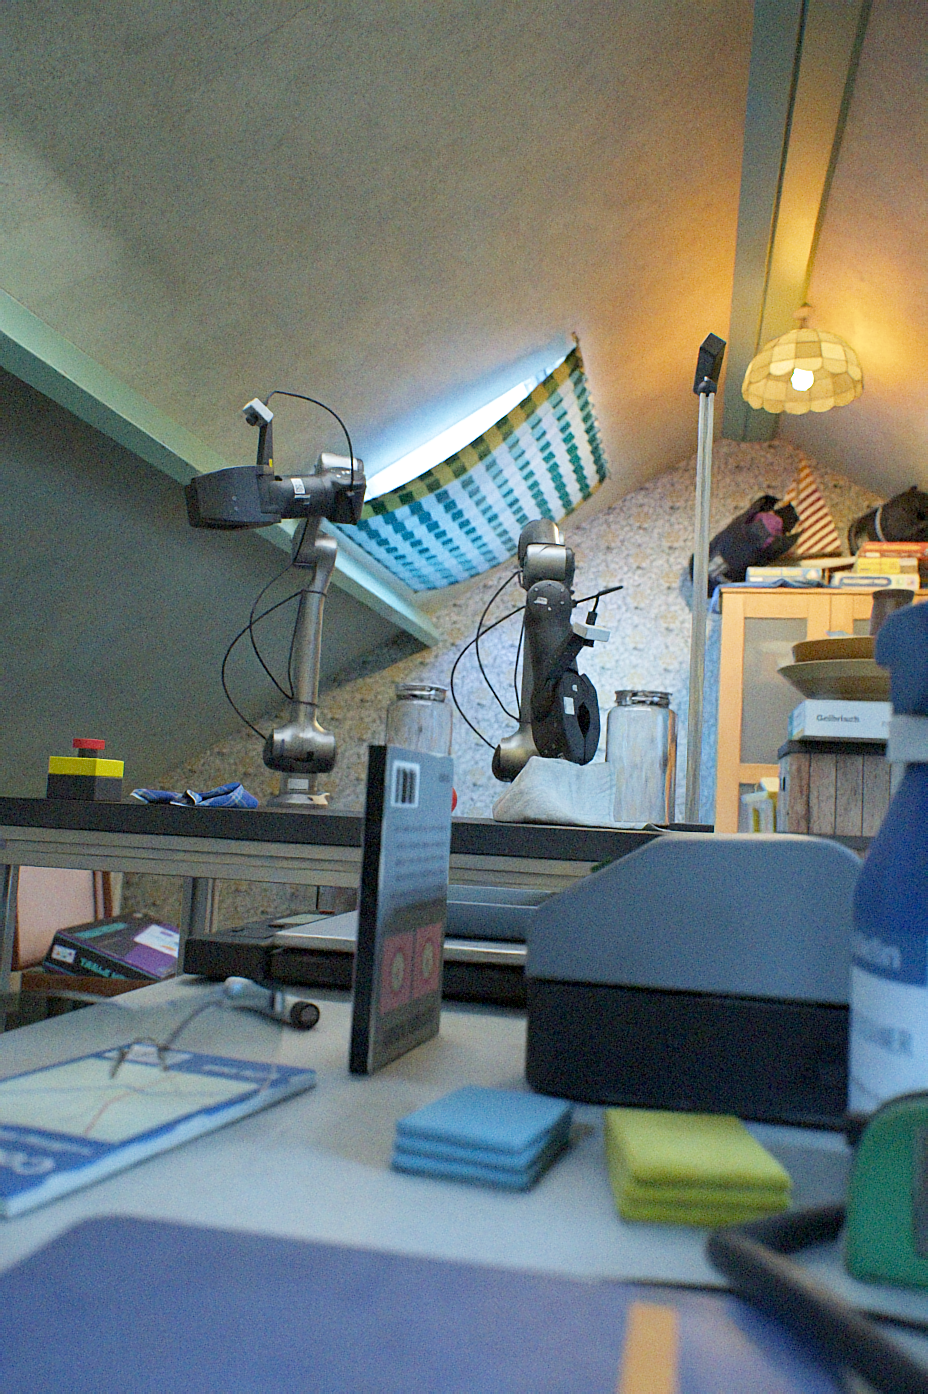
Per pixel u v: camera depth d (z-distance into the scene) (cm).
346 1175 46.9
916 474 432.5
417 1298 30.7
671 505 497.5
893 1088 45.9
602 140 248.9
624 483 484.3
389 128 211.0
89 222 194.5
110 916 405.3
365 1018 64.2
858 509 481.0
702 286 343.7
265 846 130.9
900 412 392.5
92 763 141.5
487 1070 66.8
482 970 88.0
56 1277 31.0
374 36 189.3
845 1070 57.1
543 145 239.6
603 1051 59.6
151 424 242.4
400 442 335.0
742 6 232.0
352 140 208.9
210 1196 43.7
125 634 360.9
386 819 65.3
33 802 136.4
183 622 376.1
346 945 89.2
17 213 185.0
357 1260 33.0
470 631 510.5
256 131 195.0
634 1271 38.8
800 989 58.0
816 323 371.6
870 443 433.0
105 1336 27.8
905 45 236.3
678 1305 31.2
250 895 519.4
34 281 200.6
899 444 417.2
